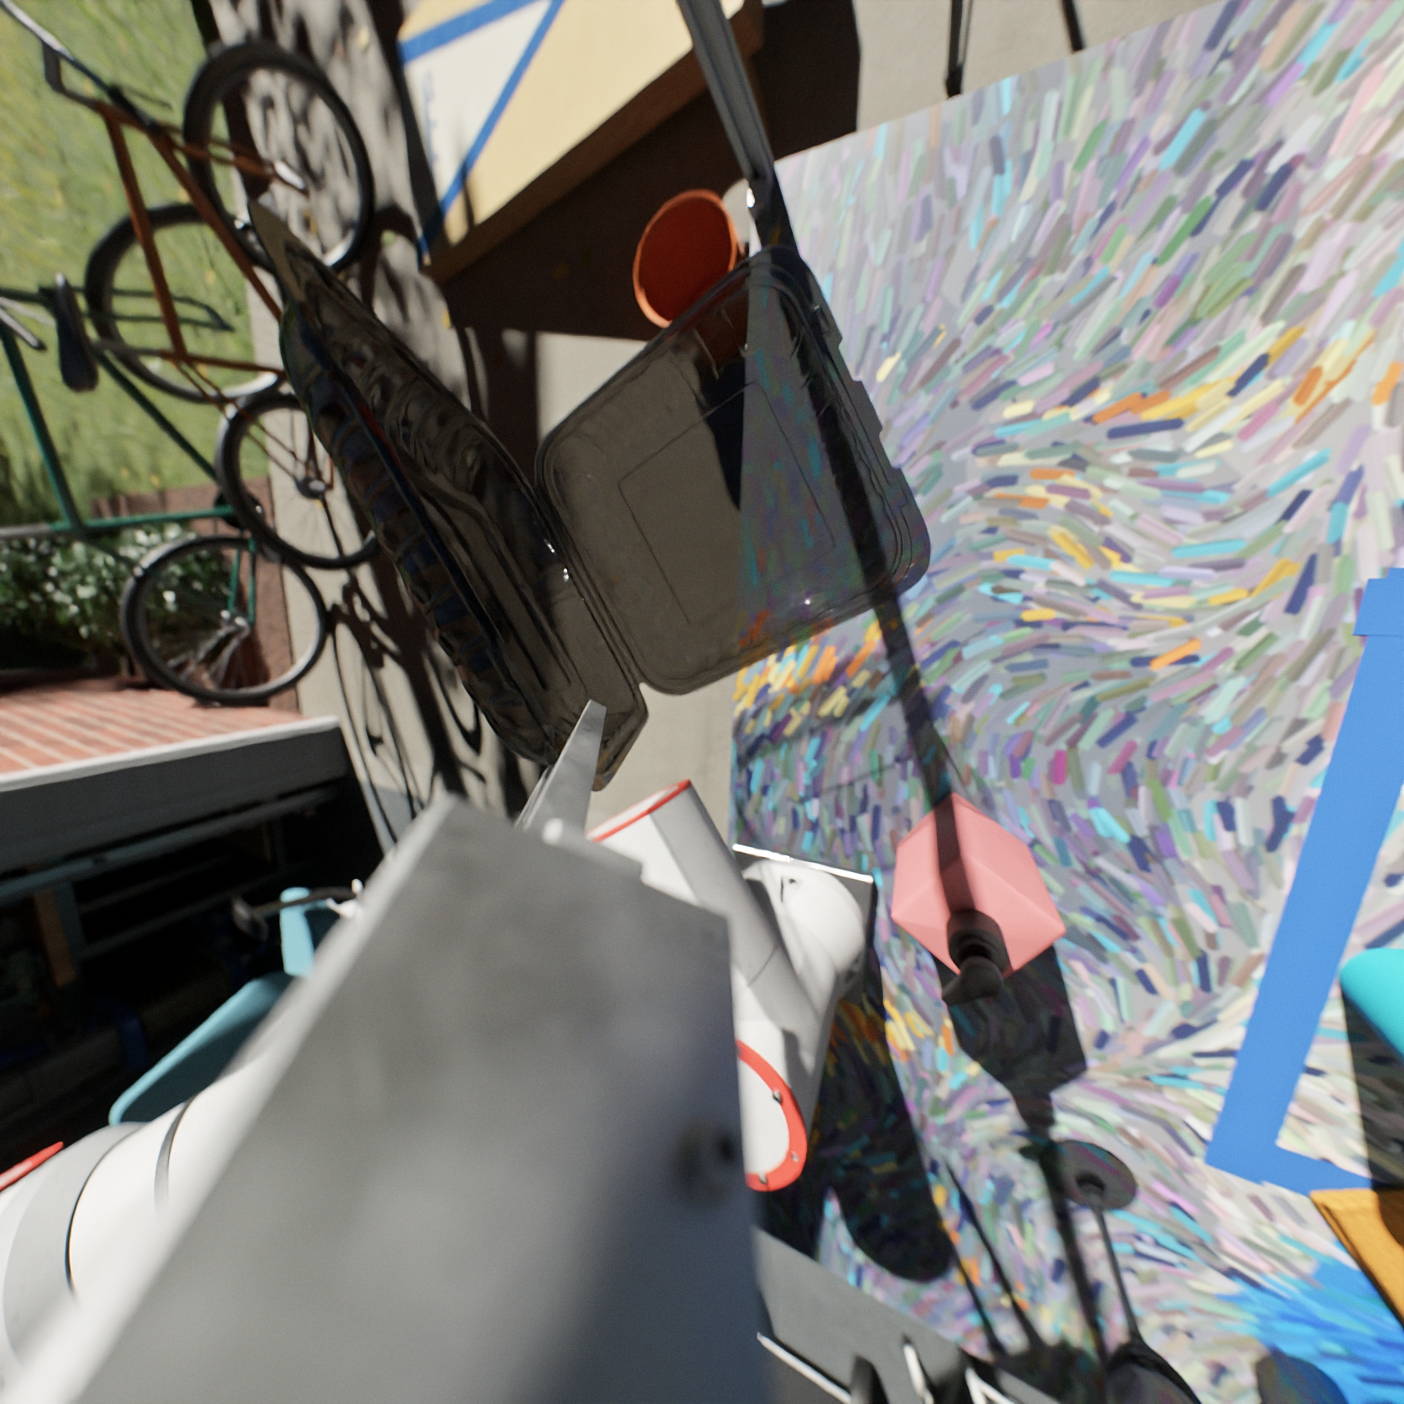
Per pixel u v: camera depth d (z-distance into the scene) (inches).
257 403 55.41
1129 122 12.61
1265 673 13.24
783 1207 23.43
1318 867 13.43
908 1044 19.36
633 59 38.89
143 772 66.75
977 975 10.91
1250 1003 14.56
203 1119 10.15
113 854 67.34
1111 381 13.58
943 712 16.81
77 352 41.93
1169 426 13.23
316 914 61.86
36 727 80.53
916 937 13.55
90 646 105.88
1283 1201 15.03
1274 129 11.62
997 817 16.64
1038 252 13.78
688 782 14.81
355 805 92.04
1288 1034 14.30
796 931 16.37
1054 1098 17.37
